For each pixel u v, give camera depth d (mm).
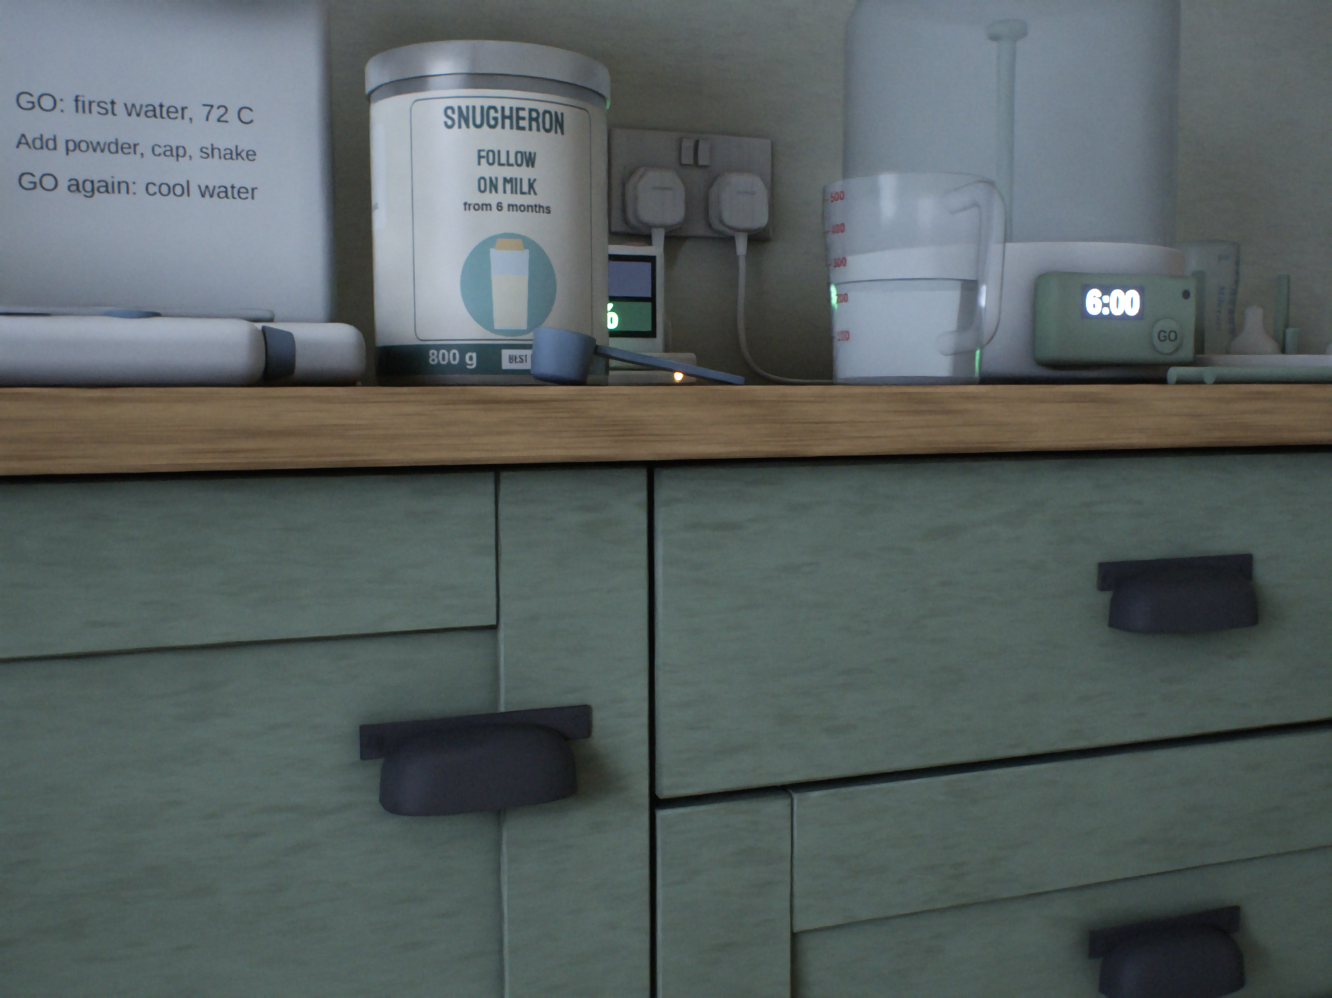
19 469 440
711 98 1080
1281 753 668
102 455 447
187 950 495
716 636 554
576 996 545
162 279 680
